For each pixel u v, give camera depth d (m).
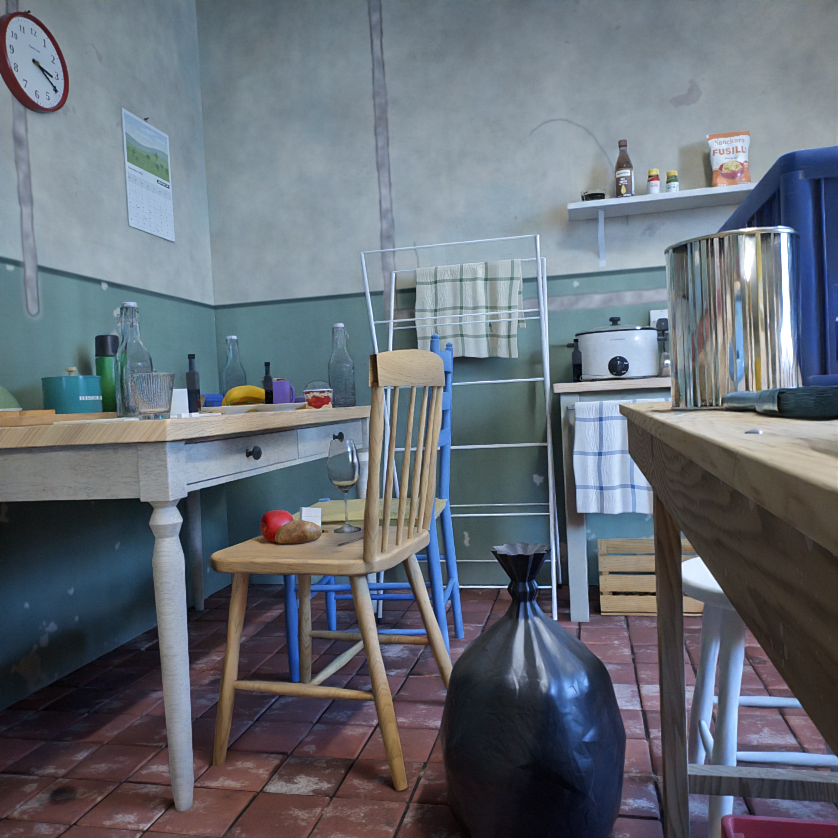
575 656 1.233
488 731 1.184
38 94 2.191
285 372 3.170
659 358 2.832
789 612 0.222
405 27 2.994
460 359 3.001
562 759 1.148
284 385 2.412
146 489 1.394
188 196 3.060
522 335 2.942
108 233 2.527
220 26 3.169
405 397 3.058
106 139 2.540
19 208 2.129
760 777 1.035
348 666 2.162
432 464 1.800
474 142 2.952
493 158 2.938
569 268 2.891
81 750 1.710
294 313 3.149
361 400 3.100
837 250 0.640
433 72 2.976
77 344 2.346
